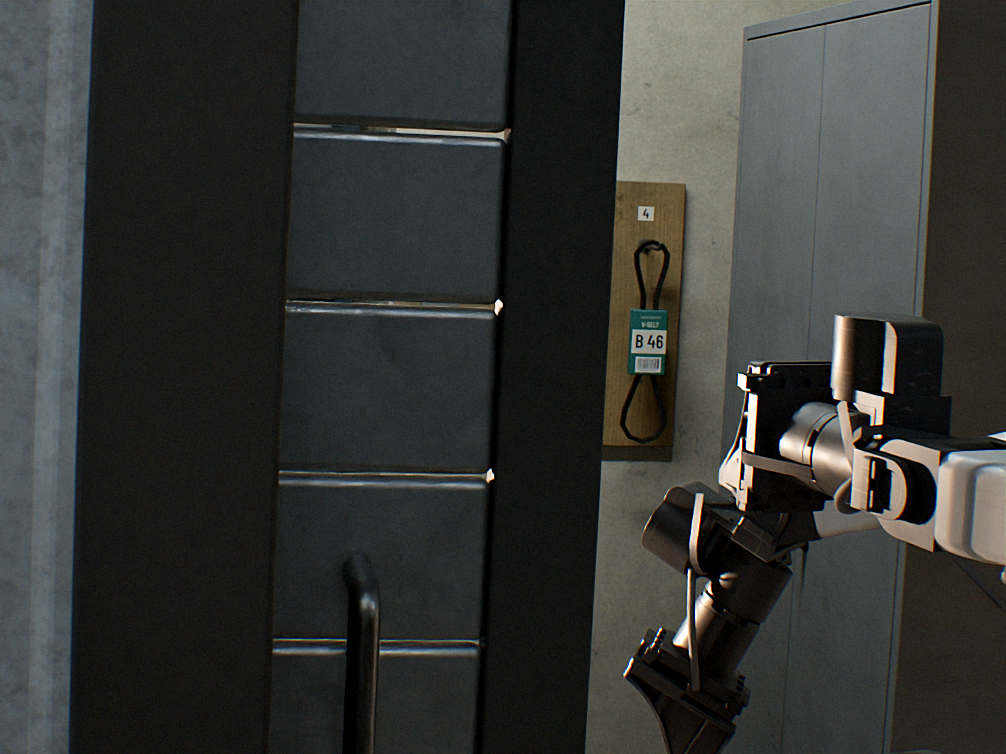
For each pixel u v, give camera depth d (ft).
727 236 9.966
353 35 2.327
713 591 4.286
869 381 3.158
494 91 2.359
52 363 1.765
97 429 1.703
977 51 6.555
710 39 9.903
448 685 2.384
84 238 1.698
